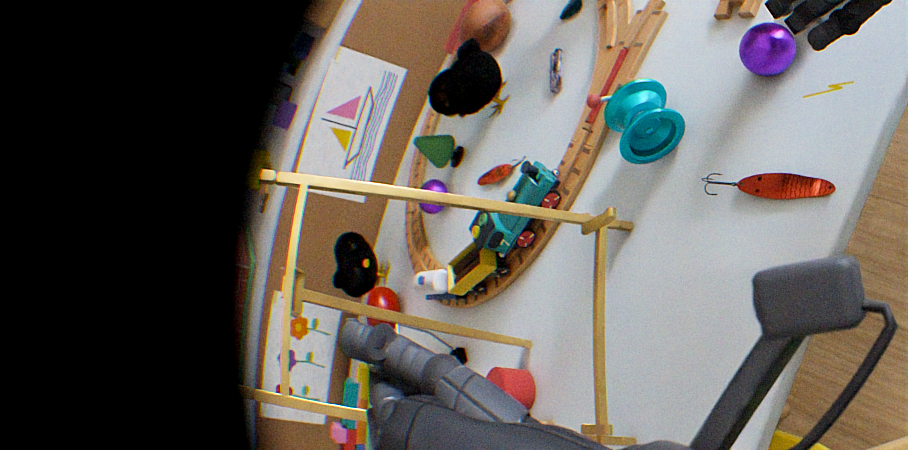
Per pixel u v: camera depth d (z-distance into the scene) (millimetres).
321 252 552
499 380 438
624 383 439
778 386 401
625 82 476
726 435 152
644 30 481
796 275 147
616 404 439
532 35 561
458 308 527
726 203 431
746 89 442
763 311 149
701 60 463
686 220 441
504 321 497
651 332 436
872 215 1028
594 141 476
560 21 546
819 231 405
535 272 489
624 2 500
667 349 430
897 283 999
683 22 478
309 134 470
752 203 424
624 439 417
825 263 146
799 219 411
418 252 562
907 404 966
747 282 416
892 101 405
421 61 617
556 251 483
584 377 453
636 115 427
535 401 469
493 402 147
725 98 447
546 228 480
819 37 317
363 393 575
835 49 424
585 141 480
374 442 137
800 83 428
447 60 639
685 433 416
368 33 502
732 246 424
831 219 404
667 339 431
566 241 481
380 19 511
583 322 461
